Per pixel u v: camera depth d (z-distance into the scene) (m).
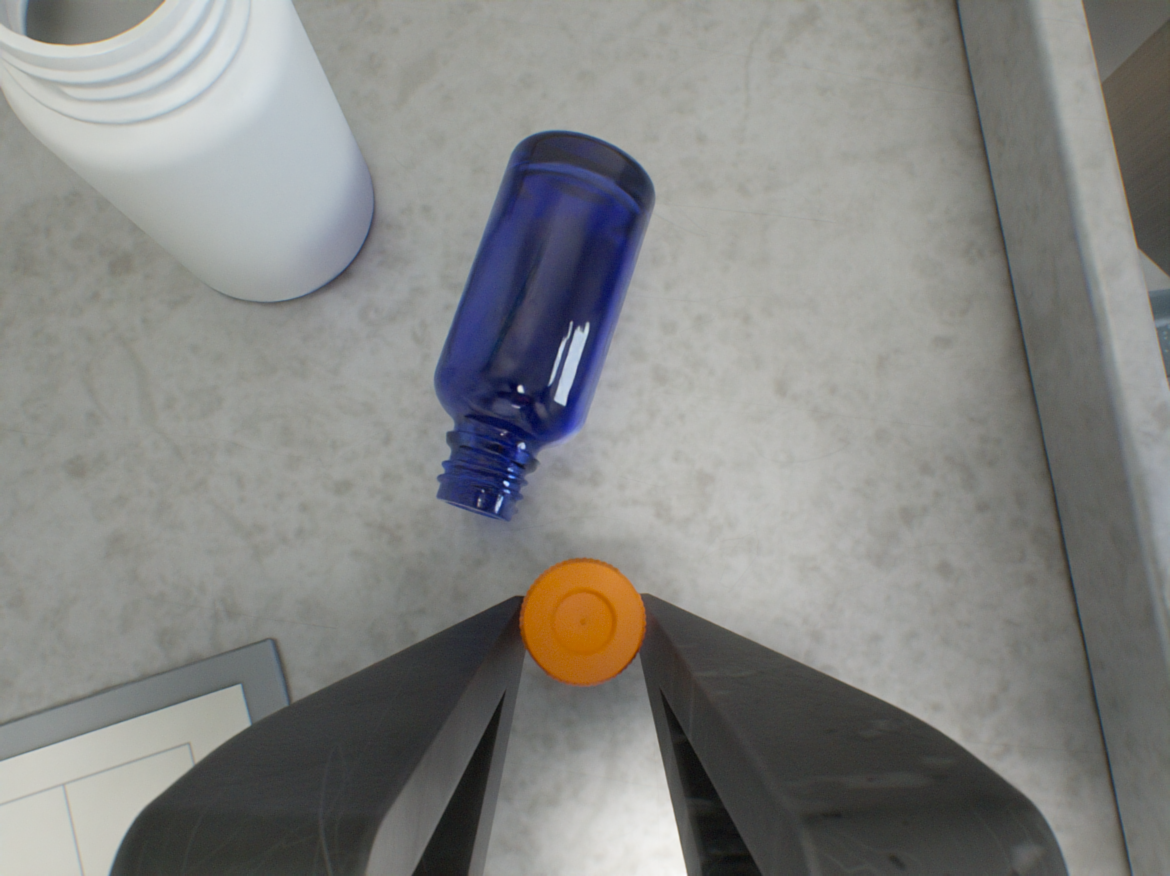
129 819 0.184
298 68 0.150
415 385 0.204
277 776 0.077
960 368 0.205
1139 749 0.179
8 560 0.196
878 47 0.219
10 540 0.197
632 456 0.201
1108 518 0.180
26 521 0.198
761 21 0.220
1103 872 0.188
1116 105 0.446
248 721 0.187
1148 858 0.180
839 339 0.206
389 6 0.219
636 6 0.220
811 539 0.199
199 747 0.186
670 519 0.199
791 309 0.207
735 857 0.106
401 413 0.202
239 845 0.068
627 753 0.191
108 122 0.134
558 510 0.199
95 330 0.205
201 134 0.139
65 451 0.200
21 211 0.210
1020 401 0.204
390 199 0.211
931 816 0.069
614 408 0.203
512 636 0.131
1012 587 0.197
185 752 0.186
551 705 0.192
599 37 0.218
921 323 0.207
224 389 0.203
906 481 0.201
